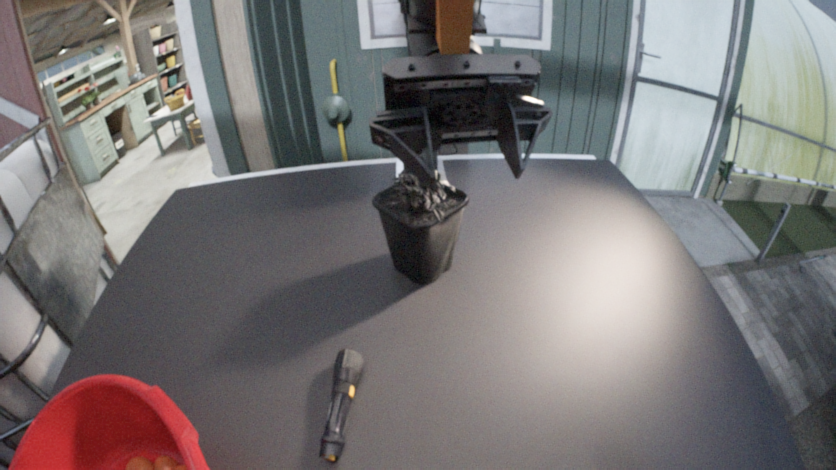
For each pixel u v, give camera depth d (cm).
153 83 395.6
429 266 57.1
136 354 47.6
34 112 88.4
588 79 167.5
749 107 169.3
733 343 42.7
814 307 116.1
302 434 39.9
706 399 36.6
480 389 44.6
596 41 151.9
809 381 83.9
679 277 56.9
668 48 148.4
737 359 40.1
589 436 37.1
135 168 320.1
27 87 78.8
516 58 22.0
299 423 41.1
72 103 271.7
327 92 174.9
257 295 59.4
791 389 85.8
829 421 63.4
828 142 168.2
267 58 113.5
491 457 36.9
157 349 49.0
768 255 159.8
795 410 77.2
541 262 62.9
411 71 21.2
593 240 67.0
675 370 41.9
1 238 42.8
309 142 171.2
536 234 69.2
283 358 49.3
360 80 171.4
